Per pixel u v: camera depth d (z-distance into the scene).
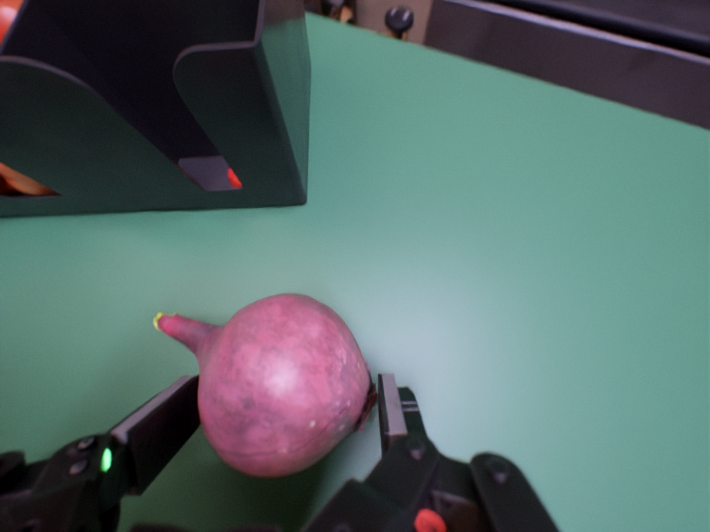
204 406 0.095
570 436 0.142
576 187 0.186
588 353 0.154
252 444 0.089
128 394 0.157
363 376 0.113
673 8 0.270
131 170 0.146
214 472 0.143
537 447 0.141
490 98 0.213
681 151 0.192
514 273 0.169
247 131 0.122
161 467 0.095
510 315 0.162
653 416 0.143
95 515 0.063
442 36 0.352
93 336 0.168
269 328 0.097
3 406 0.157
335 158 0.201
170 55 0.134
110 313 0.172
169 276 0.178
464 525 0.063
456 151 0.199
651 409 0.144
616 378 0.149
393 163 0.198
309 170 0.199
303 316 0.104
